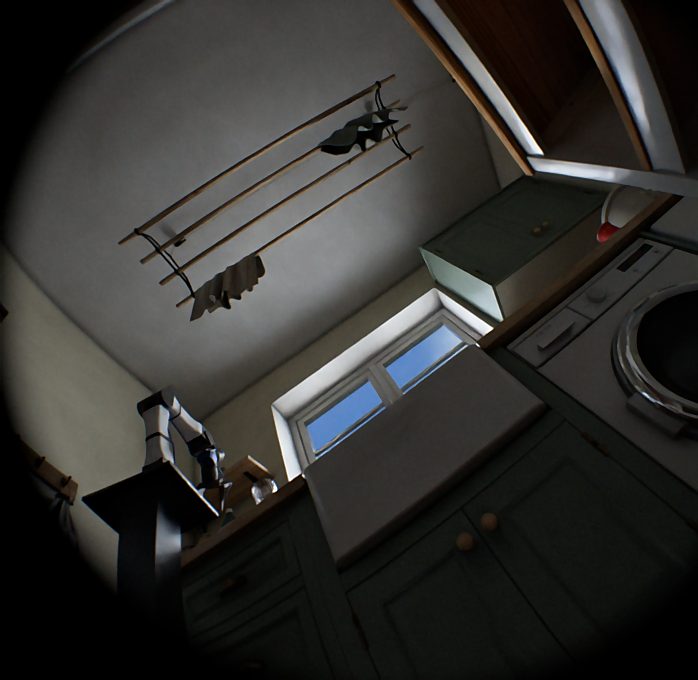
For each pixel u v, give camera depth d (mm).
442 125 2316
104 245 1743
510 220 2059
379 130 1538
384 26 1921
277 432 1994
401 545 718
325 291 2419
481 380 899
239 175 1919
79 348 1727
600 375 826
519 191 2290
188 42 1562
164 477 755
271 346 2403
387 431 901
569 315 996
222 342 2242
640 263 1021
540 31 710
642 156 549
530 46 714
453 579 632
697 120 544
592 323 963
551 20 709
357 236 2364
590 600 518
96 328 1871
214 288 1460
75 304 1774
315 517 848
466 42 599
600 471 664
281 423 2154
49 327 1580
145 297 1937
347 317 2573
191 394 2280
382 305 2507
